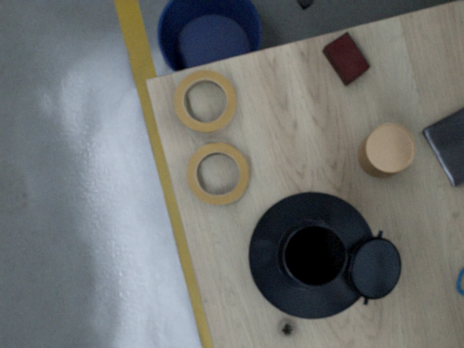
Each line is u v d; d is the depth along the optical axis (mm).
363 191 2129
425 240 2128
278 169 2130
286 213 1851
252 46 2929
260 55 2134
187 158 2131
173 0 2727
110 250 2978
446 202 2129
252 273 1862
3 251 2978
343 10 2988
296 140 2131
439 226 2128
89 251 2978
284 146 2131
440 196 2129
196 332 2974
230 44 2983
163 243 2978
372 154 1980
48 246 2978
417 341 2124
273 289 1851
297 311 1856
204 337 2972
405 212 2129
